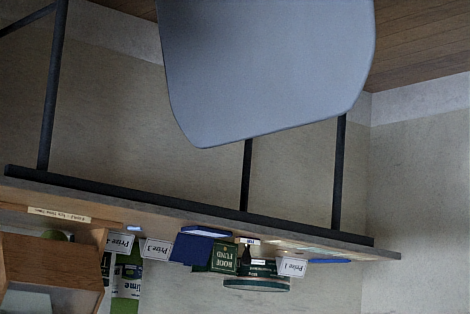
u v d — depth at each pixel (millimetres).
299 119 1004
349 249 2526
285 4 1012
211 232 2311
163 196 2247
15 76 2701
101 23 2875
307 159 3334
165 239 2608
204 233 2346
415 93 3377
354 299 3387
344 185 3426
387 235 3371
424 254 3222
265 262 2819
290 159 3286
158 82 2994
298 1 994
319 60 972
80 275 2252
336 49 949
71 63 2815
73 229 2430
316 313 3272
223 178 3102
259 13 1050
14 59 2706
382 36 2950
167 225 2338
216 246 2511
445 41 2949
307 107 991
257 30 1054
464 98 3197
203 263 2408
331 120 3427
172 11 1184
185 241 2361
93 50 2866
